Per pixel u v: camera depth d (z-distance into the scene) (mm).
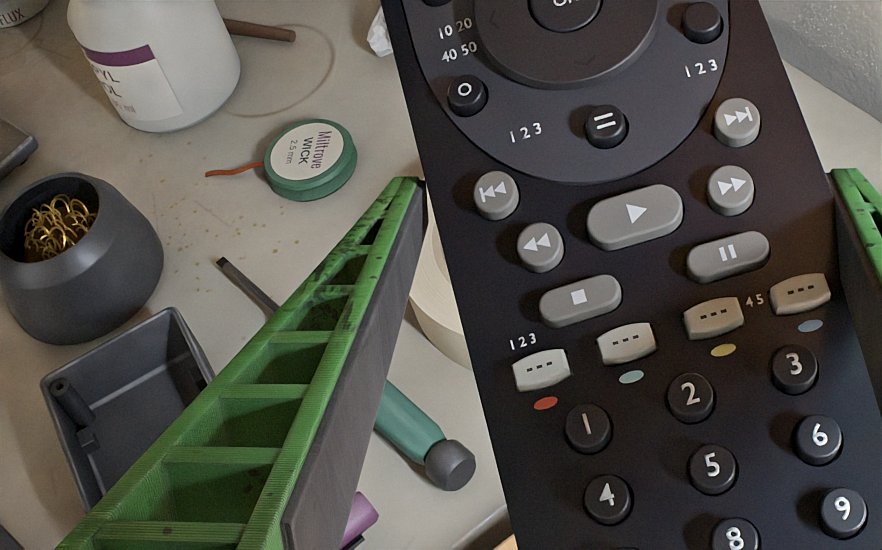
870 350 153
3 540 497
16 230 570
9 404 544
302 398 135
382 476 479
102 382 523
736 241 175
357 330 150
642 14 189
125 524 115
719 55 188
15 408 542
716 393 171
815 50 583
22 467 521
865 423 167
